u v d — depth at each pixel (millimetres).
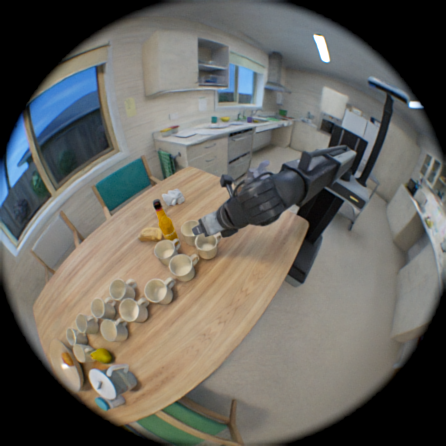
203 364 299
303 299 1075
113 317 351
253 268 535
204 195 819
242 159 1957
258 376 645
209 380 630
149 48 427
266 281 498
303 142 3153
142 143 1239
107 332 283
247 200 219
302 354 726
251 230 656
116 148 1104
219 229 321
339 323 840
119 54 336
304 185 246
